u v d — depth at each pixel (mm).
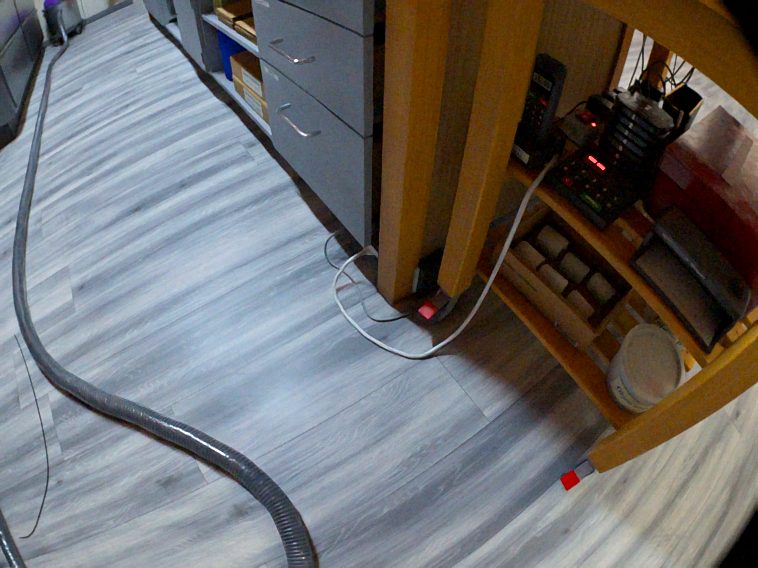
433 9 427
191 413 796
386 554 636
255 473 688
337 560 630
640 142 470
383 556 634
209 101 1491
